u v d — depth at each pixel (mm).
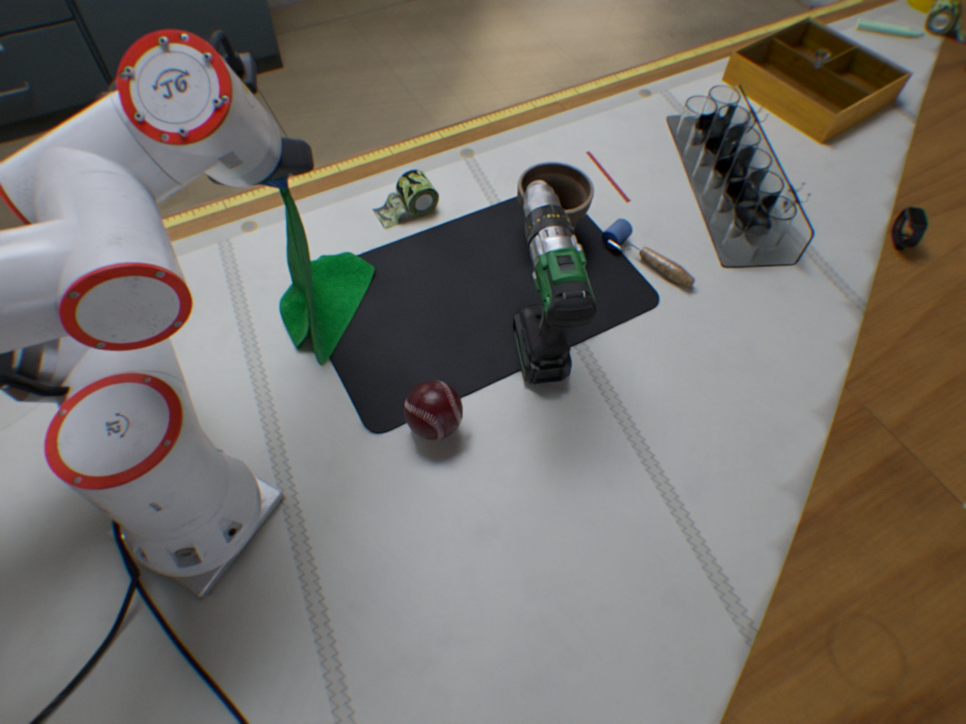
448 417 768
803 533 769
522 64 2704
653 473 806
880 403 874
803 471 814
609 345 915
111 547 736
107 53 2263
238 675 666
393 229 1032
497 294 958
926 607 725
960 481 813
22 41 2114
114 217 425
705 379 887
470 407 852
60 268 403
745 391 878
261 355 889
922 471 819
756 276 997
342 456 808
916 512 788
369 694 660
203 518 659
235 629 691
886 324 951
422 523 762
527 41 2804
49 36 2140
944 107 1260
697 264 1008
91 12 2148
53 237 407
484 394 864
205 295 945
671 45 2819
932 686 679
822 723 657
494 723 648
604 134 1183
